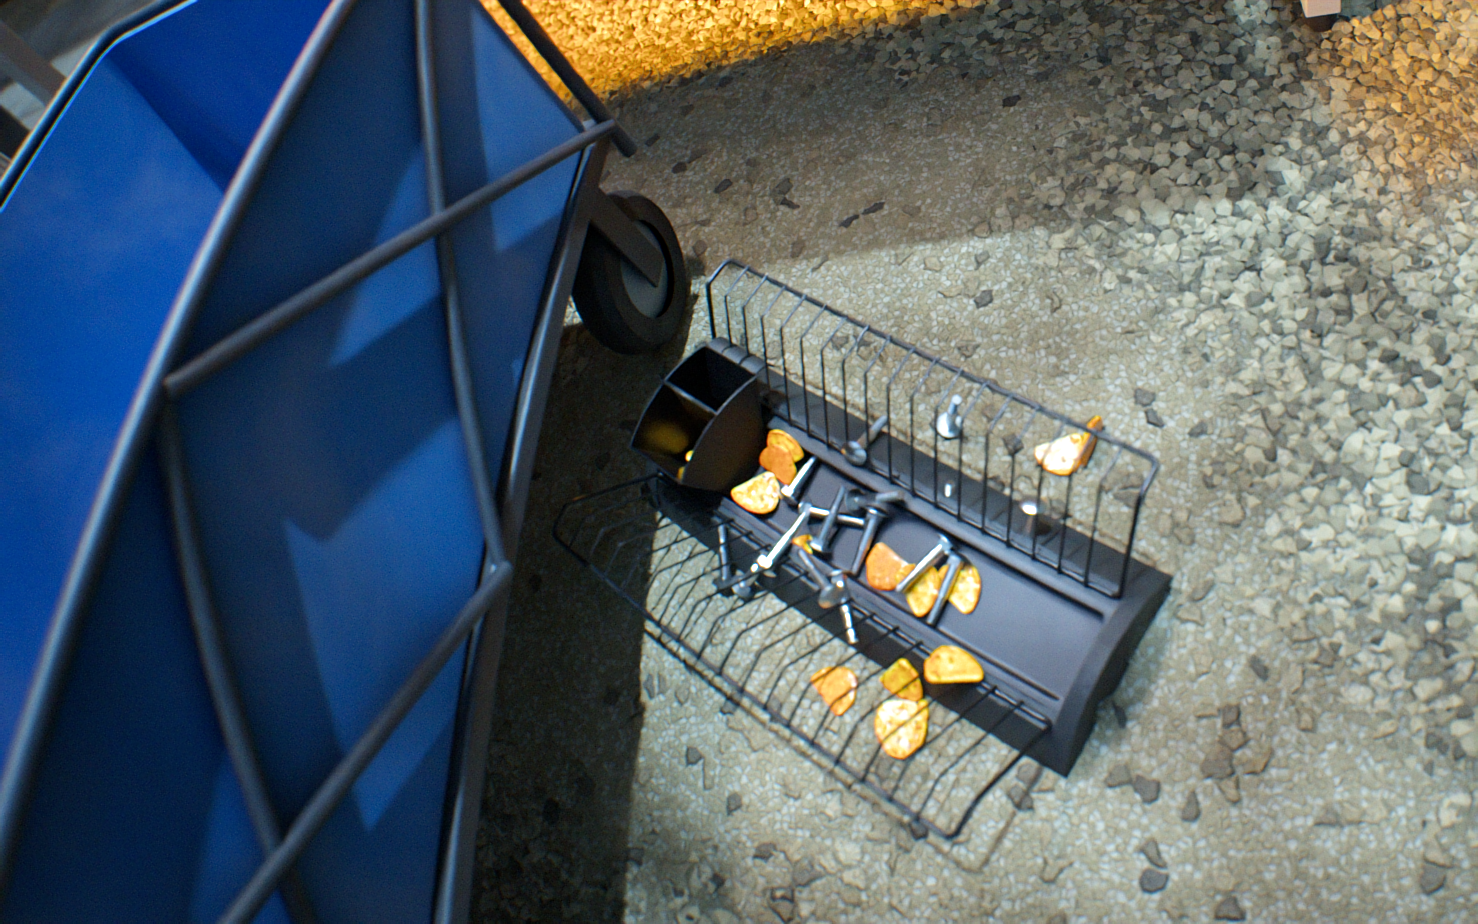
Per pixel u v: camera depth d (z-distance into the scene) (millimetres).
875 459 838
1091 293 949
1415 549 736
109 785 307
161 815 327
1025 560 758
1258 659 714
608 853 714
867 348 969
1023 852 662
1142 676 726
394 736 491
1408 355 838
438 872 489
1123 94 1095
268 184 488
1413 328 852
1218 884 619
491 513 622
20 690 522
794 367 975
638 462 948
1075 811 674
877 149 1127
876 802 707
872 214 1071
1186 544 783
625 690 803
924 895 655
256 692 405
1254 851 627
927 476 826
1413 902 578
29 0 3097
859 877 672
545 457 978
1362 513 766
